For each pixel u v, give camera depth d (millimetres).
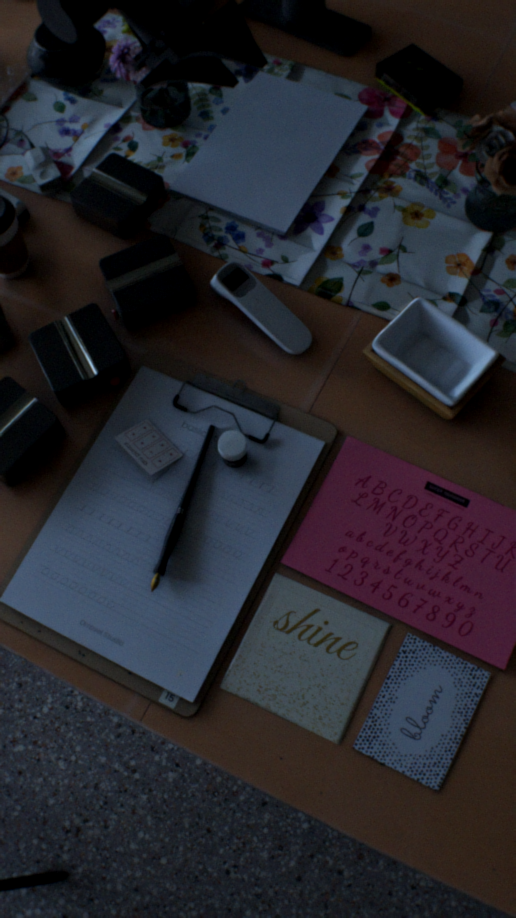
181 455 877
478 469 861
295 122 1063
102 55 1105
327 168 1030
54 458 893
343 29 1130
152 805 1449
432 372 882
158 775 1470
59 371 896
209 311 958
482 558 821
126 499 863
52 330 918
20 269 983
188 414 899
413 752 750
